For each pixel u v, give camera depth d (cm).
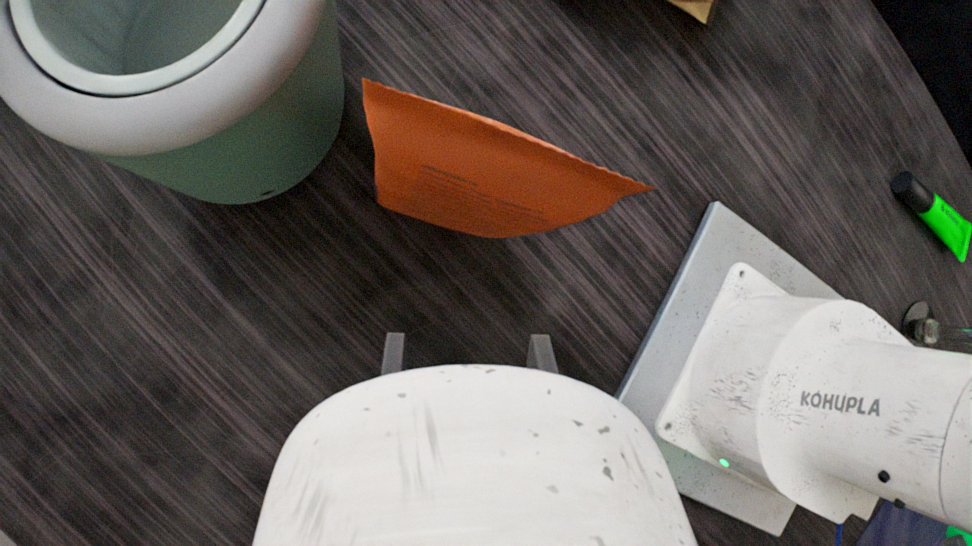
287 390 30.4
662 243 35.7
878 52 40.9
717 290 35.4
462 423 8.0
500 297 33.2
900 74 41.5
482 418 8.1
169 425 28.8
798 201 38.4
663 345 34.5
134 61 21.2
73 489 27.3
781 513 36.9
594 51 34.7
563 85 34.2
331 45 19.8
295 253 30.5
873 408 22.4
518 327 33.4
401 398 8.6
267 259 30.2
